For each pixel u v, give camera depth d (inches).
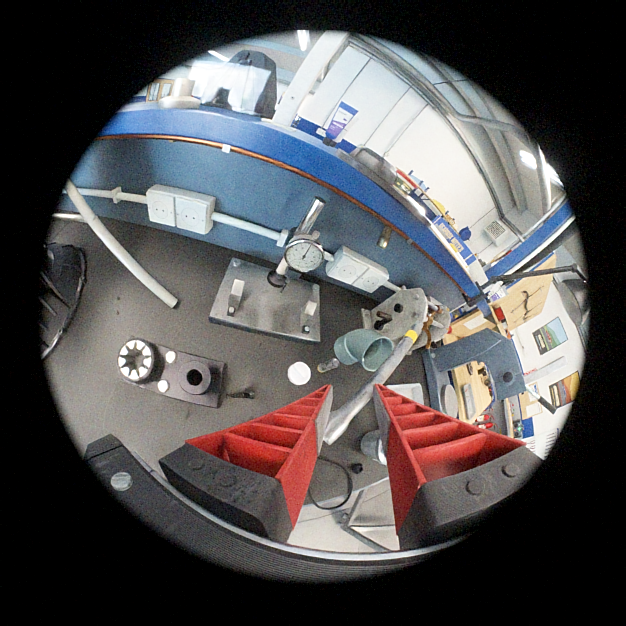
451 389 20.88
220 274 15.21
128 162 6.33
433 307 17.17
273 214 14.16
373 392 4.33
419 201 100.80
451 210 100.60
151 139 5.75
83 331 5.76
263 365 13.18
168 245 13.47
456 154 62.45
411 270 19.85
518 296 19.80
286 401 12.50
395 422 2.08
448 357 21.48
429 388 21.57
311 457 2.11
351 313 21.33
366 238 16.33
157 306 10.70
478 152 54.00
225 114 4.67
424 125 53.56
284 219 14.67
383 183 7.66
